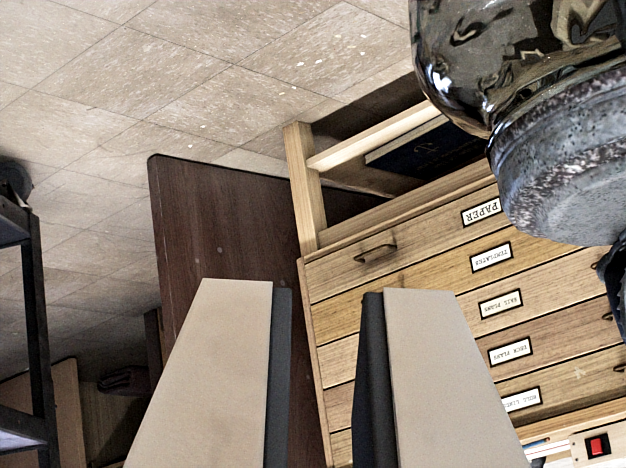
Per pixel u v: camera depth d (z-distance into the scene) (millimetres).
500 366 2279
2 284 3594
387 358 108
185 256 2795
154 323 4043
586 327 2162
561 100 428
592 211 461
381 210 2581
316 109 2746
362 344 115
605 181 431
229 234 2912
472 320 2340
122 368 4767
